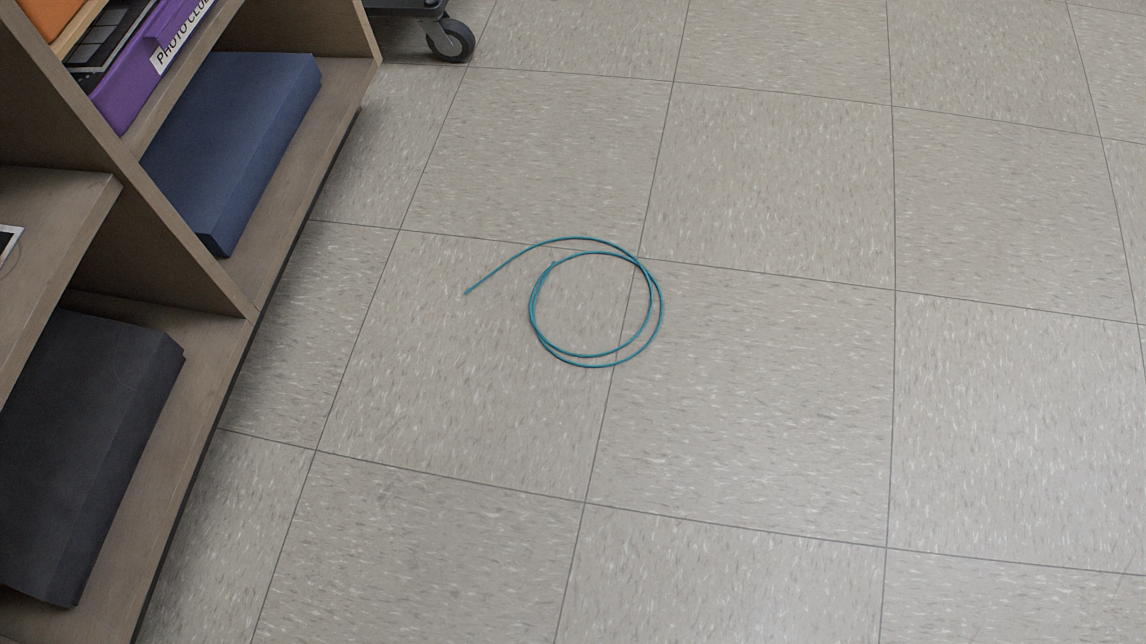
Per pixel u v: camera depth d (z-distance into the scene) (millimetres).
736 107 1045
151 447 727
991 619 685
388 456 830
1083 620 671
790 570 732
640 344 874
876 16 1123
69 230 562
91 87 634
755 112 1038
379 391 872
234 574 773
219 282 740
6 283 541
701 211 960
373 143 1071
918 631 688
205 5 678
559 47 1137
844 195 955
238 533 797
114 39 667
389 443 838
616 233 954
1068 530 718
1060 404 788
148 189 620
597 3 1184
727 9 1153
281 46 997
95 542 661
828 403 817
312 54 1001
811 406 818
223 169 838
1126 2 1114
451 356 887
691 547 754
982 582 704
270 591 762
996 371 816
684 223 953
